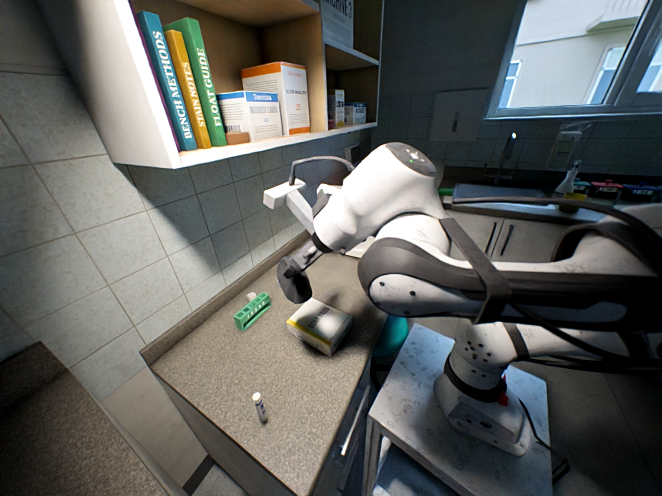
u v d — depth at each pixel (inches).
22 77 16.60
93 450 16.14
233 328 32.30
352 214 12.57
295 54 31.57
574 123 54.55
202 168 29.51
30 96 17.06
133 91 15.36
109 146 20.52
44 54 17.25
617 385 50.66
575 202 9.19
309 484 18.31
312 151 50.08
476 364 20.73
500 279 7.90
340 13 33.30
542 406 24.93
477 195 66.15
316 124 34.49
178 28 18.22
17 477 15.08
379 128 76.20
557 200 9.68
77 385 20.27
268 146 24.88
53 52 17.59
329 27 31.86
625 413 46.12
